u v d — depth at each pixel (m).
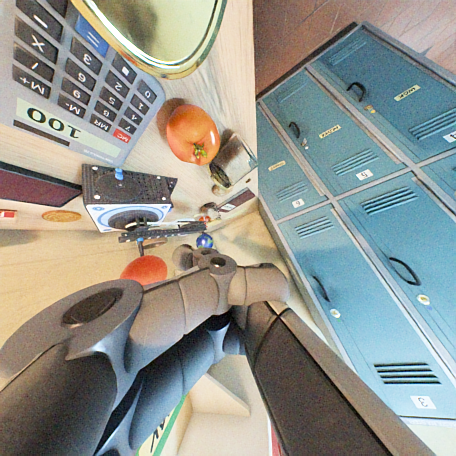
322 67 0.656
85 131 0.136
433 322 0.407
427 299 0.417
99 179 0.179
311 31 0.622
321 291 0.529
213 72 0.141
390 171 0.498
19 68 0.090
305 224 0.582
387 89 0.539
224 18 0.111
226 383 0.450
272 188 0.668
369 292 0.473
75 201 0.243
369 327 0.461
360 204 0.518
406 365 0.414
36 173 0.168
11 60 0.086
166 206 0.248
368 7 0.618
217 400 0.382
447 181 0.438
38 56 0.089
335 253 0.528
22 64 0.088
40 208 0.228
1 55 0.083
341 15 0.609
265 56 0.647
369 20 0.666
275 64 0.694
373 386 0.437
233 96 0.172
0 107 0.101
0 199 0.186
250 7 0.110
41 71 0.093
